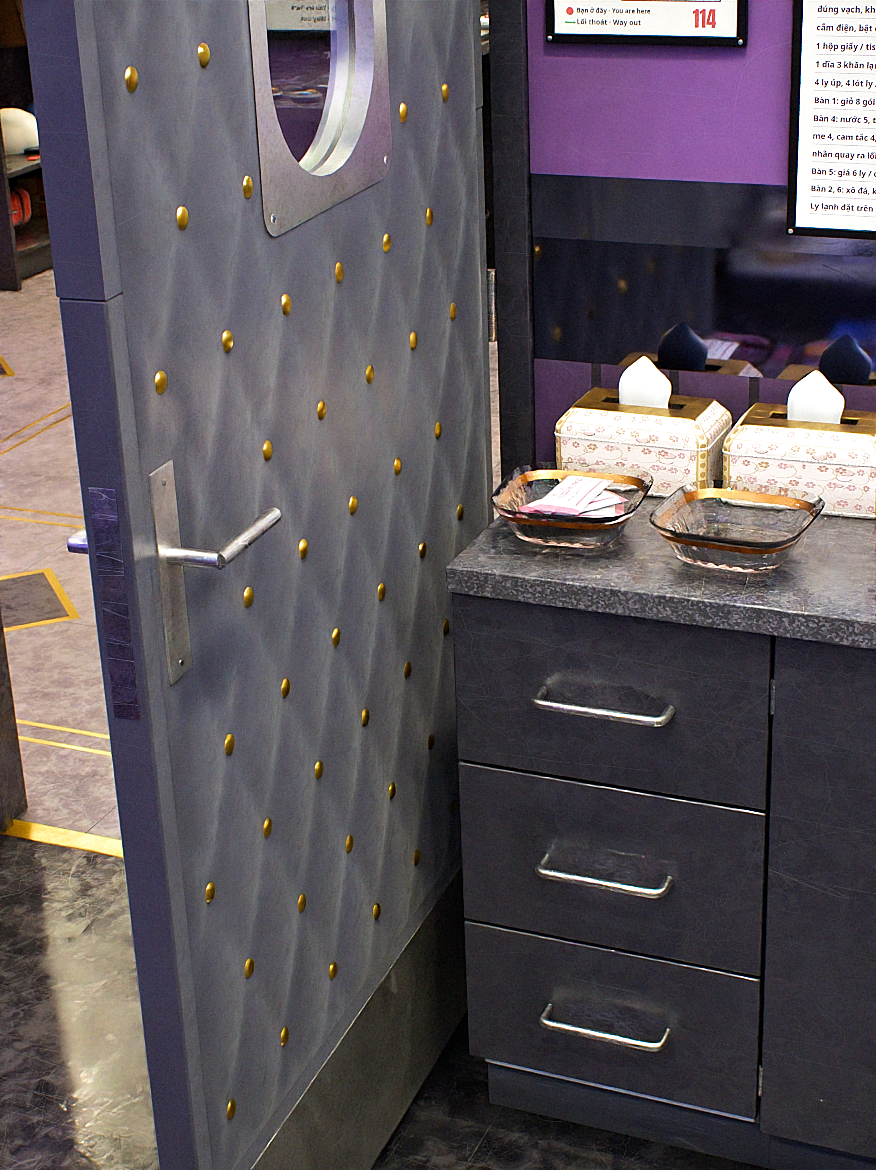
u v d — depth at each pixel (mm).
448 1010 2878
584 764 2431
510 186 2641
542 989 2588
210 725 2040
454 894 2846
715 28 2459
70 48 1679
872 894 2341
